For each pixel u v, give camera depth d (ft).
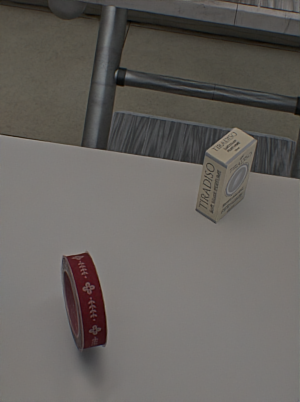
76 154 3.595
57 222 3.317
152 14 8.531
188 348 2.959
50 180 3.474
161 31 8.616
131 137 6.764
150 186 3.500
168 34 8.590
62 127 7.466
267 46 8.595
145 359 2.912
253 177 3.592
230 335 3.013
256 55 8.470
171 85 5.159
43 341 2.927
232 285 3.173
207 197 3.321
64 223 3.316
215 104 7.875
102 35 5.138
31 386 2.801
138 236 3.303
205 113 7.772
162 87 5.171
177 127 6.898
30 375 2.829
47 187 3.445
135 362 2.901
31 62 8.074
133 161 3.596
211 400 2.823
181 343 2.971
